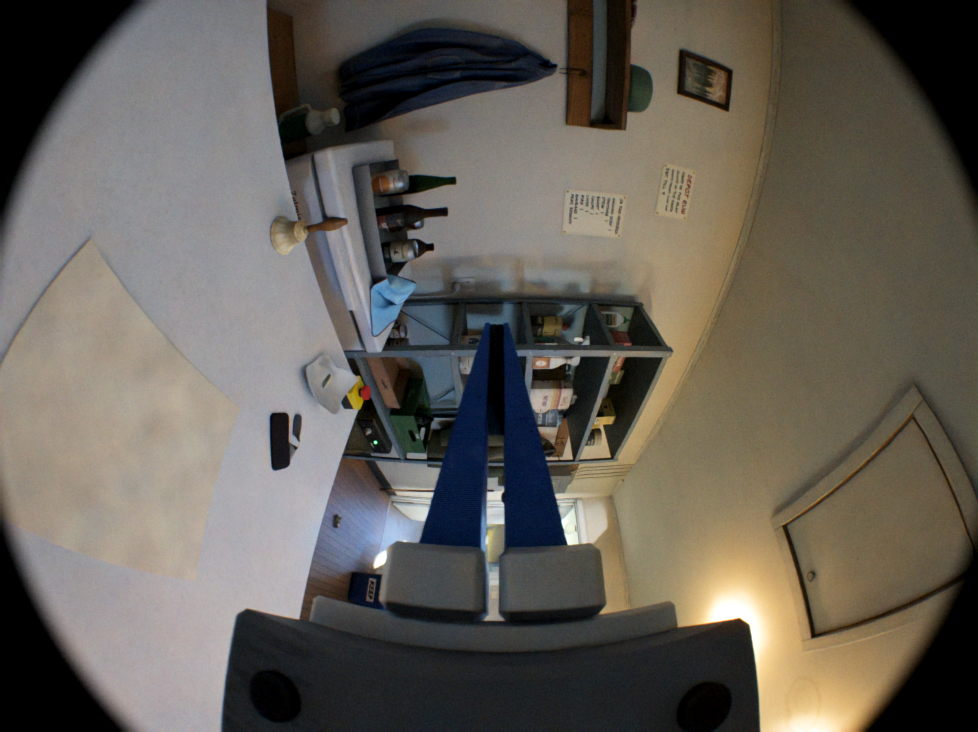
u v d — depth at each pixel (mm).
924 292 230
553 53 676
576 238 1201
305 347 612
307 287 605
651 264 1256
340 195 588
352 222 666
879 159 249
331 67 664
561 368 1583
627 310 1440
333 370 703
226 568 301
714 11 389
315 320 650
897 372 362
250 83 263
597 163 970
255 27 192
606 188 1038
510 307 1455
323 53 613
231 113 258
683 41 541
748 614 816
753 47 445
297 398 581
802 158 588
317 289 649
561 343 1600
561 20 574
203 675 153
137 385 201
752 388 1127
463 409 67
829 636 335
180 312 272
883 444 398
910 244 246
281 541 461
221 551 303
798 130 543
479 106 837
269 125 358
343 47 612
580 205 1095
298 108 599
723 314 1342
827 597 441
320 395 653
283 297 521
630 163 953
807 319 769
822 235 618
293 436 554
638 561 2155
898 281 326
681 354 1626
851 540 437
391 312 988
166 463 236
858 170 355
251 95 280
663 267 1260
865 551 360
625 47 522
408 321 1516
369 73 647
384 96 754
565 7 531
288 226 463
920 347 268
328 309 808
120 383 174
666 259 1231
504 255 1270
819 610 448
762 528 924
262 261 443
